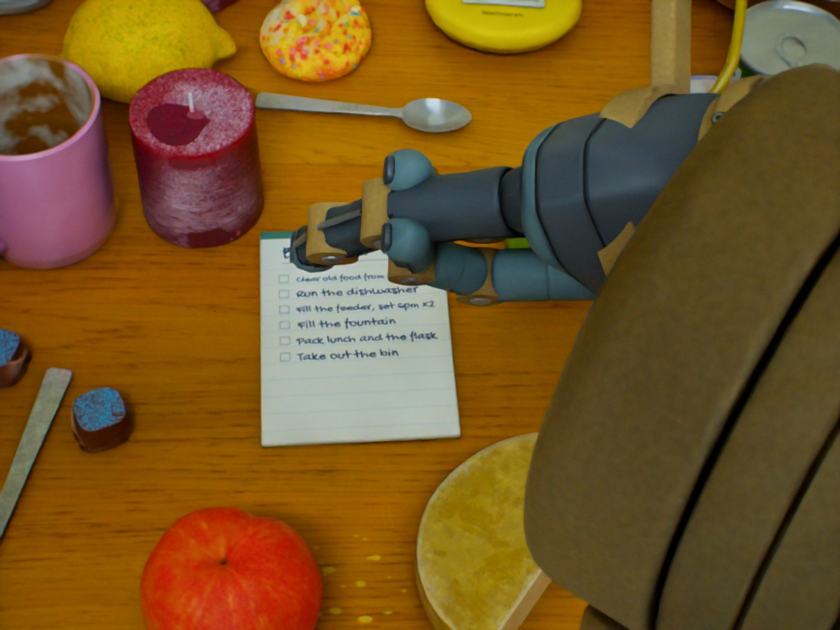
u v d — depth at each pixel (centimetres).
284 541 75.5
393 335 91.2
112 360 90.3
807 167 18.0
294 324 91.6
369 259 94.6
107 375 89.7
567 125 43.7
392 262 46.8
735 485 17.4
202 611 73.2
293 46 103.2
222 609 73.1
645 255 17.8
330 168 99.4
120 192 98.0
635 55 106.0
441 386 89.1
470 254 48.0
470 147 100.7
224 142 89.9
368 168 99.5
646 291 17.7
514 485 82.3
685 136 41.8
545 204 42.6
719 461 17.5
